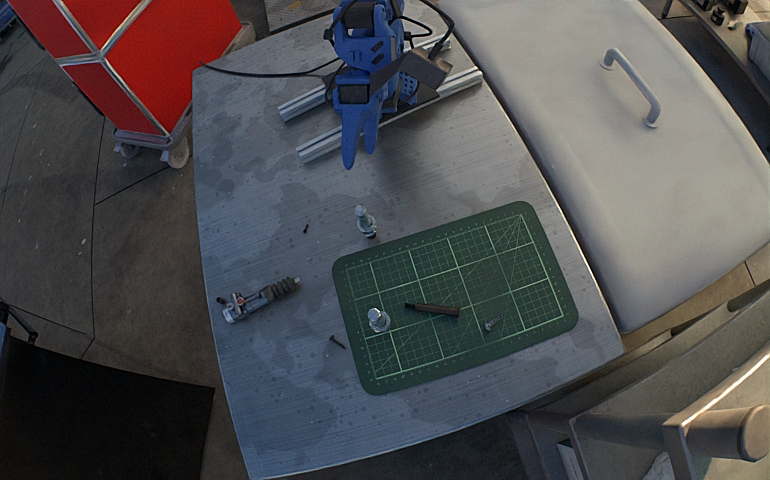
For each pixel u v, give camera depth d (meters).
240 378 0.486
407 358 0.471
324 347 0.491
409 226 0.541
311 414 0.459
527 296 0.481
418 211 0.548
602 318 0.459
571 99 0.634
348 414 0.455
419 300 0.498
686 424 0.196
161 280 1.530
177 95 1.579
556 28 0.708
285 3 2.026
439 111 0.609
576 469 0.601
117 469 0.780
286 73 0.681
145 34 1.283
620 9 0.722
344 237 0.546
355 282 0.517
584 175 0.573
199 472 1.172
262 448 0.447
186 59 1.558
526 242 0.508
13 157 2.149
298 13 1.962
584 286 0.478
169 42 1.424
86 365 0.727
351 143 0.421
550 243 0.506
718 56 1.659
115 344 1.440
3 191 2.022
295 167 0.601
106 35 1.102
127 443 0.838
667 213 0.533
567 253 0.498
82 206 1.775
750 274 1.207
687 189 0.542
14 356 0.517
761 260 1.214
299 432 0.452
